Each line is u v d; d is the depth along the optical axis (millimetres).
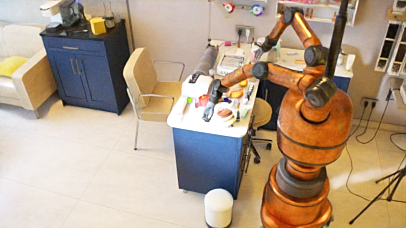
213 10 2957
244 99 2295
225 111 2140
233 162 2267
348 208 2487
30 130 3322
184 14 3057
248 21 2930
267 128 3244
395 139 3074
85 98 3441
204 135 2187
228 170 2329
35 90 3289
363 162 2859
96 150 3075
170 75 3527
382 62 2753
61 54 3164
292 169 1962
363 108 3125
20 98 3254
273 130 3236
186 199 2617
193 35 3166
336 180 2713
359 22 2652
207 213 2317
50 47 3148
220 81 1863
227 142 2169
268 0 2765
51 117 3485
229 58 2678
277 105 2998
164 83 3096
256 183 2725
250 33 2968
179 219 2471
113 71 3198
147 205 2578
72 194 2669
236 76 1779
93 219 2477
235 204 2566
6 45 3632
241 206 2550
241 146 2190
